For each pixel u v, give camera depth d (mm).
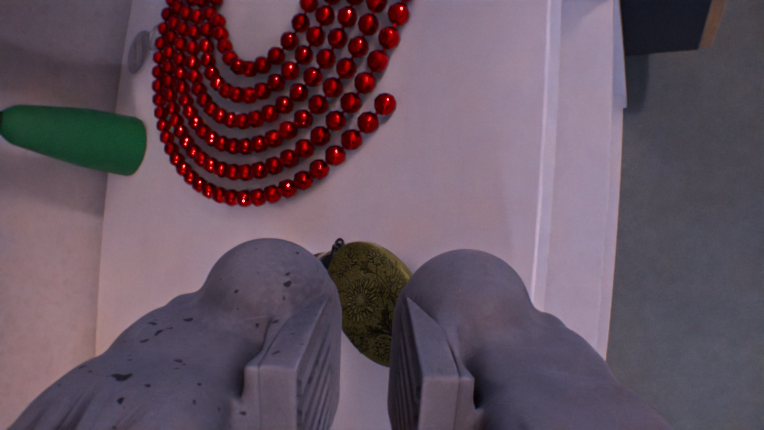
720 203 611
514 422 54
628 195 685
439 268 84
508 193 117
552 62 117
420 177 132
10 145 205
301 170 160
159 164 217
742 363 580
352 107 141
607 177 369
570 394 59
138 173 229
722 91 616
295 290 78
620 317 680
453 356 66
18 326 212
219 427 54
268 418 59
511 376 64
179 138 199
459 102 126
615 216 625
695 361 615
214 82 183
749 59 596
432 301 79
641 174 676
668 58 660
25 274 215
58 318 231
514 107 117
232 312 74
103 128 206
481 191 121
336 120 143
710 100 625
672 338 635
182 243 200
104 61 245
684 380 621
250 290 75
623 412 54
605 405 56
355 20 147
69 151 197
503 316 76
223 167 177
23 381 214
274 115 163
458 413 59
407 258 133
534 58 115
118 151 214
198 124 191
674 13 481
